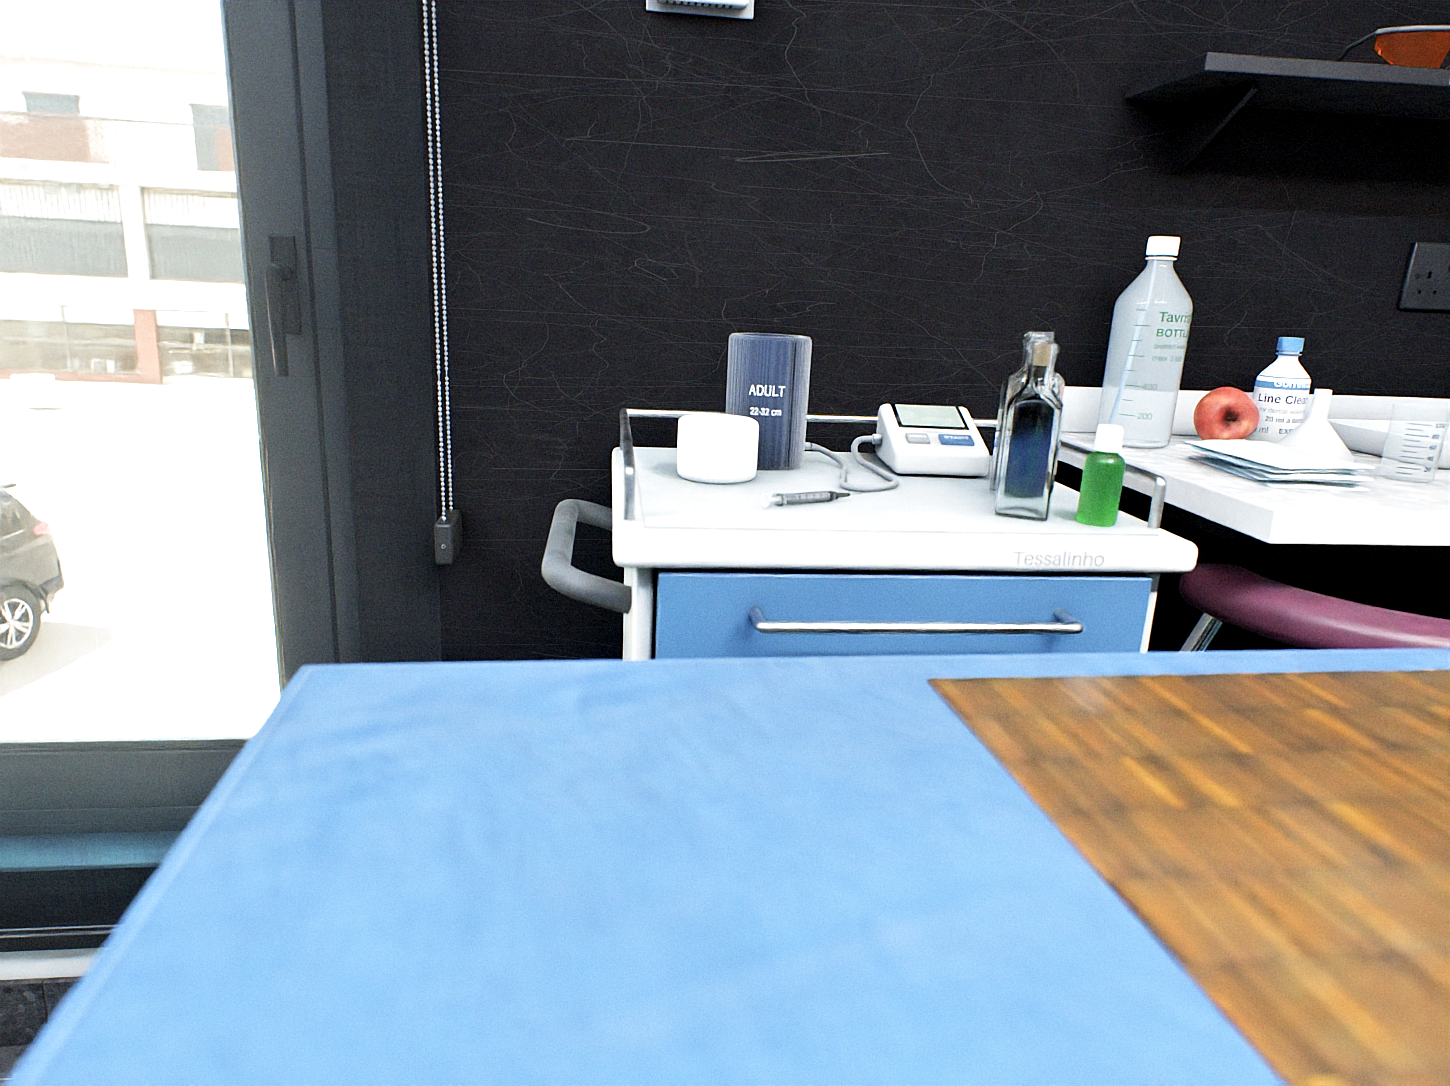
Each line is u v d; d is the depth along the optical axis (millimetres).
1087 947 345
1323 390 1121
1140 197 1237
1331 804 449
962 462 1031
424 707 511
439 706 512
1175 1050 300
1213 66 1040
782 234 1198
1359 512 858
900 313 1241
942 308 1246
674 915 352
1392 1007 320
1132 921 361
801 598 786
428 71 1038
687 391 1236
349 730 481
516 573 1275
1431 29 1076
